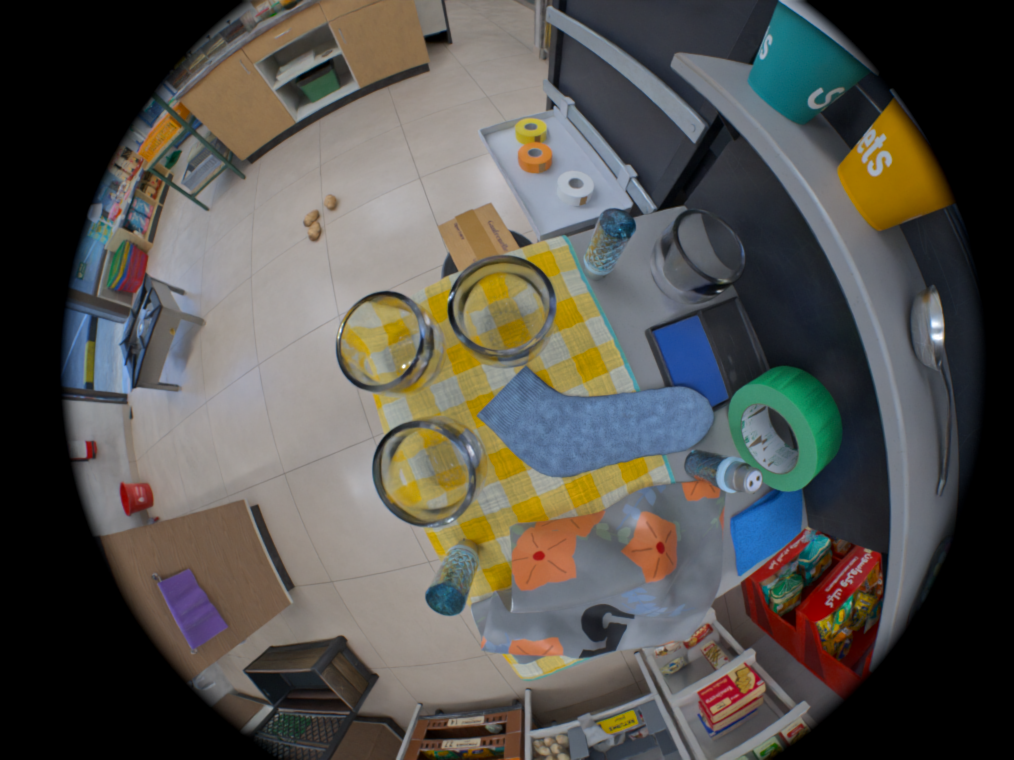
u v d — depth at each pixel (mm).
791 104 82
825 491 223
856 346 160
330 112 1423
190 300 1237
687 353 277
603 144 382
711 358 276
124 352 807
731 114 99
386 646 969
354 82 1343
